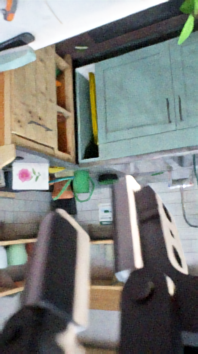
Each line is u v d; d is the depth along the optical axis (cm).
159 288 6.3
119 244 7.9
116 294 236.6
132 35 210.7
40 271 9.0
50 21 65.2
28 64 177.8
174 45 196.8
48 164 199.2
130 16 190.9
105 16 64.6
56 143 199.5
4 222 230.9
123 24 198.1
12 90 163.0
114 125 210.8
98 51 227.8
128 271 7.3
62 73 229.6
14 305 231.8
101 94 217.3
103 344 263.4
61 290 9.1
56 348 8.1
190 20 44.3
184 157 235.5
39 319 8.3
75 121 302.3
